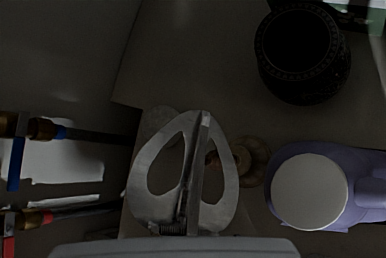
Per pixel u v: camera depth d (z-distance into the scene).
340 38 0.434
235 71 0.540
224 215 0.228
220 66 0.543
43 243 0.439
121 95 0.555
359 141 0.520
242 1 0.547
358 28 0.512
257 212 0.525
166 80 0.549
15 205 0.373
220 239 0.078
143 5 0.562
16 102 0.349
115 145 0.605
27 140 0.383
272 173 0.318
